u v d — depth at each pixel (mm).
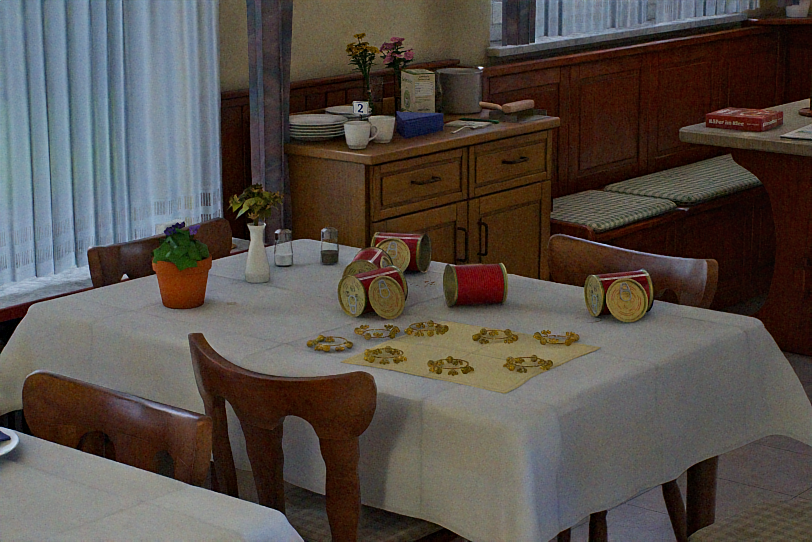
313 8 5535
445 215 5371
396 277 3771
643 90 6931
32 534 2564
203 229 4351
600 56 6625
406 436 3224
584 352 3476
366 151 5104
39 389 3091
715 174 6823
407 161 5195
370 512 3405
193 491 2735
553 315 3754
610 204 6260
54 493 2726
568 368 3373
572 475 3213
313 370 3364
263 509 2659
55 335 3788
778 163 6152
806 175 6094
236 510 2656
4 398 3859
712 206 6505
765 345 3714
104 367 3703
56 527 2591
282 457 3218
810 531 3305
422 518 3237
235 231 5385
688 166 7018
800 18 7567
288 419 3399
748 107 7599
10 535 2561
